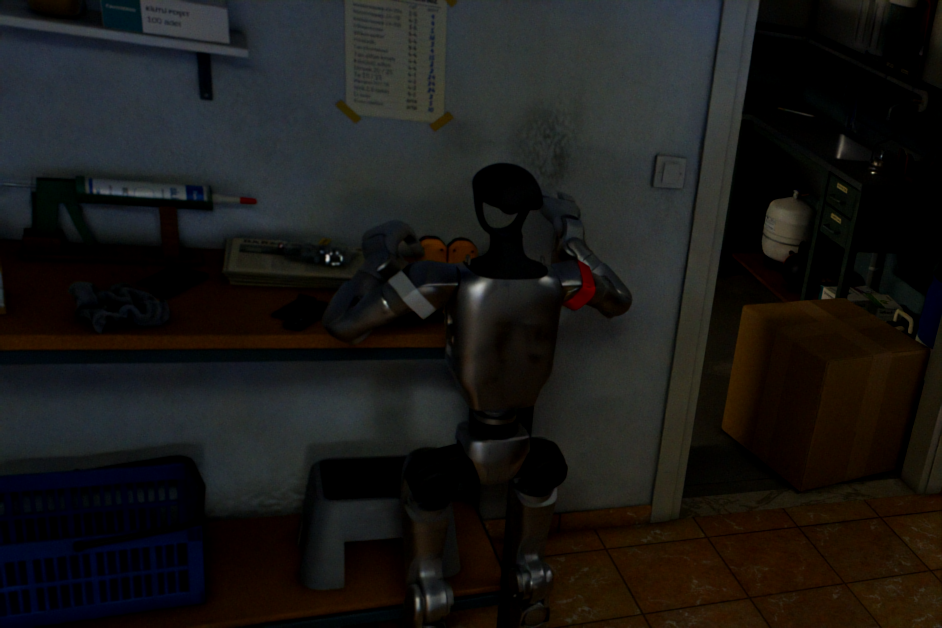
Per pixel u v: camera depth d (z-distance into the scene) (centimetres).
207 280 237.1
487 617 293.9
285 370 274.3
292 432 282.5
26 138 228.8
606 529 343.3
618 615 306.2
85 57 227.0
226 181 248.8
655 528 349.7
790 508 379.1
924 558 368.3
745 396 405.2
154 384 261.6
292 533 281.3
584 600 309.0
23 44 221.7
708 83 292.4
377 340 231.3
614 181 292.4
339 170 258.7
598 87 278.7
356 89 252.3
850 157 544.9
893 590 346.9
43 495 250.5
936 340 392.0
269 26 239.0
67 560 232.8
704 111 295.6
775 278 554.0
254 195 252.7
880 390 392.4
